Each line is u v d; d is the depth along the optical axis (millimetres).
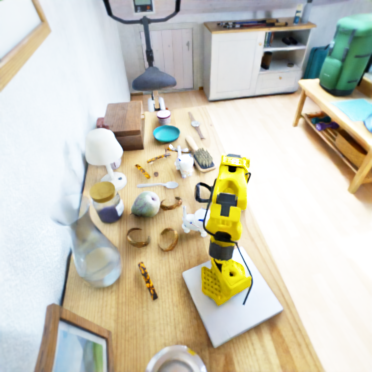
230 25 2660
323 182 2063
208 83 2984
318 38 3162
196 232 692
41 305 500
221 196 432
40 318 493
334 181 2070
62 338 379
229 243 529
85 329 435
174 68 3094
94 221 724
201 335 514
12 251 432
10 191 448
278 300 562
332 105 2047
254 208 1875
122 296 572
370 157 1724
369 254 1597
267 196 1960
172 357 468
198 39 2924
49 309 373
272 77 2963
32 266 486
